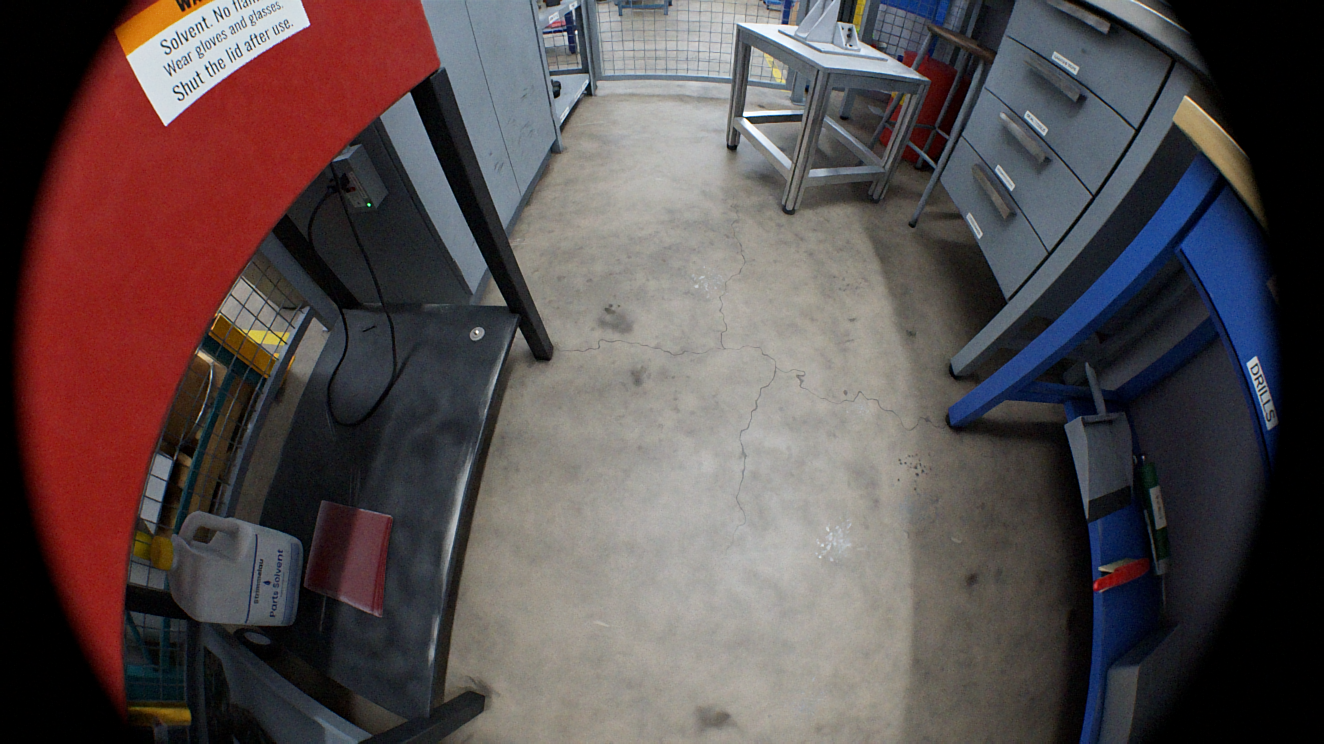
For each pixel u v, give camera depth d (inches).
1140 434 18.11
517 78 33.55
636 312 35.47
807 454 28.21
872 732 16.82
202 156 4.24
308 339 36.10
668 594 23.67
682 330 34.30
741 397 30.88
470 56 24.56
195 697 9.02
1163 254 7.55
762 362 32.41
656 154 49.43
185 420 23.11
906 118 32.44
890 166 38.28
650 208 43.08
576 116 57.48
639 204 43.55
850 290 36.23
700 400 30.89
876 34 69.82
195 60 2.87
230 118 4.62
